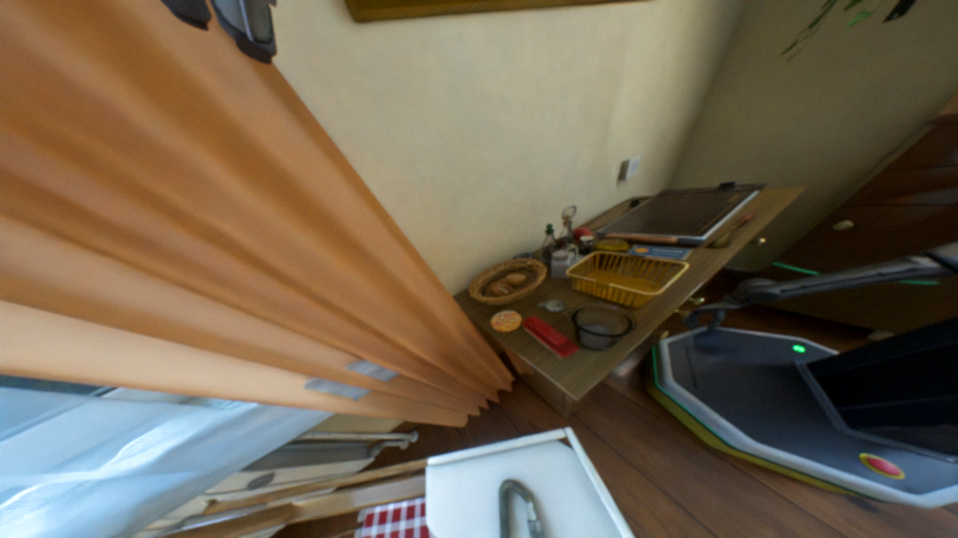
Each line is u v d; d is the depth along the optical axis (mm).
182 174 156
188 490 337
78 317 162
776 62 651
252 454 365
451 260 551
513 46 358
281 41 235
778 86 676
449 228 493
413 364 481
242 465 360
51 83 116
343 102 287
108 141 127
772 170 802
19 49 110
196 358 241
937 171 461
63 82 120
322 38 248
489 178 476
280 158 167
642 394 820
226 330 230
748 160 827
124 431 463
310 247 246
